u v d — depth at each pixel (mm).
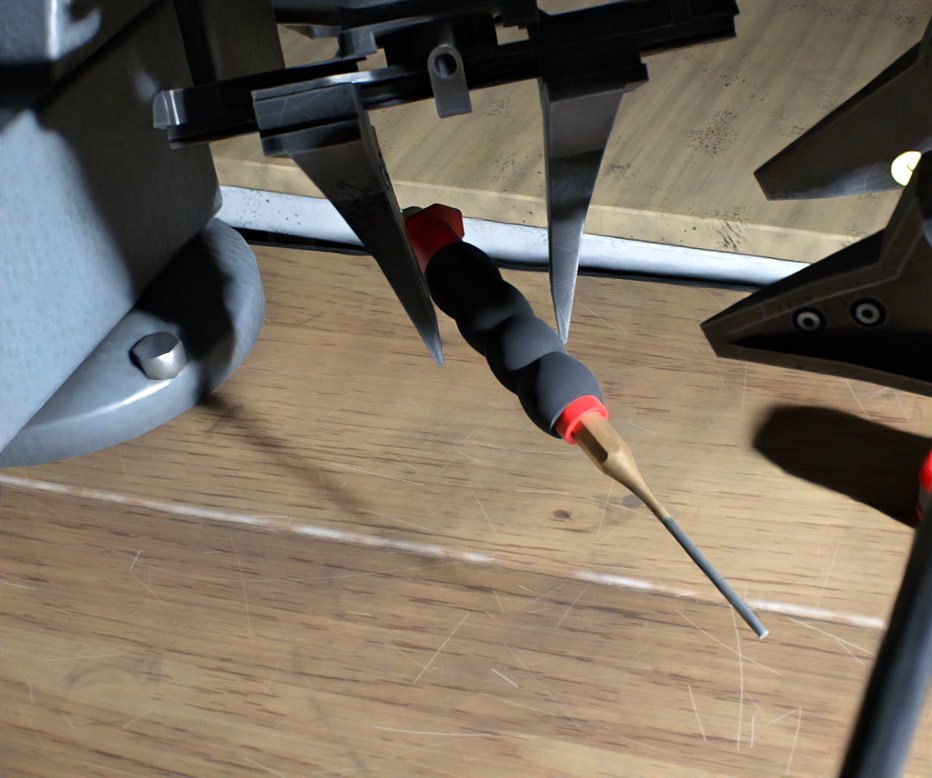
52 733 437
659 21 446
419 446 521
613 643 437
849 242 618
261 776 414
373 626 455
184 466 528
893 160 437
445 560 474
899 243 326
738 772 396
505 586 461
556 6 839
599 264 682
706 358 541
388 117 756
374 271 615
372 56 816
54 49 499
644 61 770
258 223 759
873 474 481
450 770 408
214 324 562
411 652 444
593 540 473
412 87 446
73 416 532
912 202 316
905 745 145
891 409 505
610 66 436
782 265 640
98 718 439
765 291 369
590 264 684
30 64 501
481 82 446
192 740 428
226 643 457
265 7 623
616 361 546
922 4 783
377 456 520
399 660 442
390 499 501
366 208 441
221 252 594
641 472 496
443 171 704
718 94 731
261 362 573
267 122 428
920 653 152
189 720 434
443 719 423
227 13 596
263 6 621
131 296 553
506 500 493
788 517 470
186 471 526
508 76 446
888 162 437
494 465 508
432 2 419
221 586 477
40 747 433
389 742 418
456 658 440
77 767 425
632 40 444
